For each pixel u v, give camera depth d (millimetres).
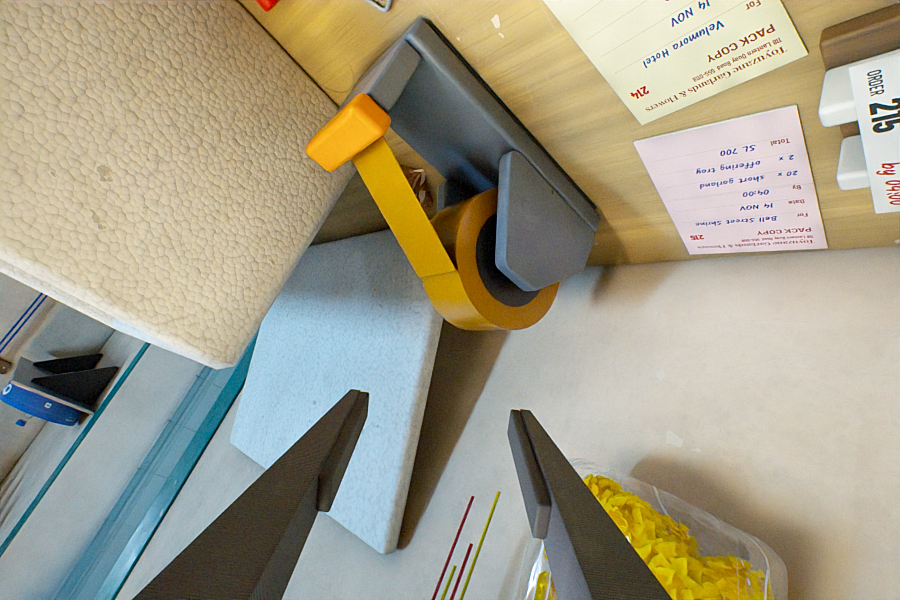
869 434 270
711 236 369
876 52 213
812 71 241
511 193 340
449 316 376
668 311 399
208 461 846
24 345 2354
